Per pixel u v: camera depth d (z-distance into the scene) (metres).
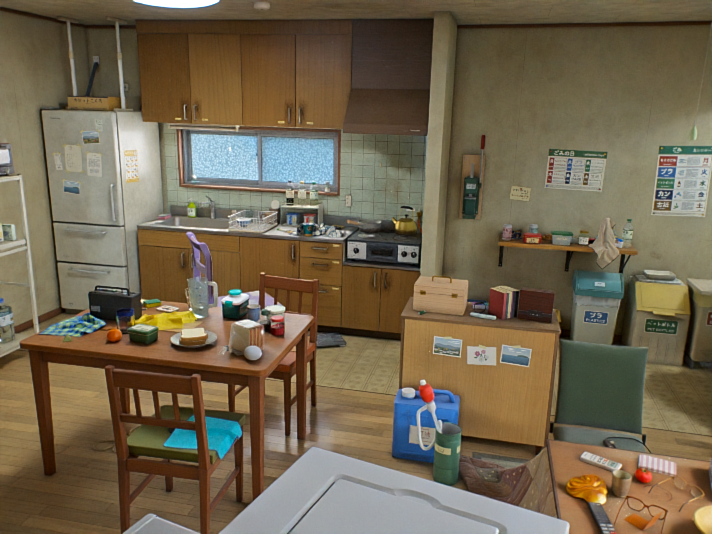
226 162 5.537
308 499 1.421
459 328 3.246
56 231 5.162
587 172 4.777
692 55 4.443
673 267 4.801
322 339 4.868
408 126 4.410
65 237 5.156
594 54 4.579
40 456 3.233
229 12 4.386
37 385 2.945
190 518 2.772
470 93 4.835
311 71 4.704
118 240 5.050
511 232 4.757
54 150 4.986
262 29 4.714
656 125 4.597
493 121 4.845
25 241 4.297
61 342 2.882
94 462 3.186
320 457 1.590
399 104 4.515
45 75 5.002
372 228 4.842
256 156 5.416
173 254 5.137
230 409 3.554
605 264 4.567
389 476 1.516
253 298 4.378
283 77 4.763
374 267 4.759
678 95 4.520
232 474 2.780
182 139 5.518
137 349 2.818
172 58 4.929
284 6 4.051
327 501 1.415
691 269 4.776
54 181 5.054
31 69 4.855
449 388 3.338
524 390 3.245
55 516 2.775
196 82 4.931
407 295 4.761
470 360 3.273
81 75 5.413
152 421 2.436
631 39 4.503
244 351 2.713
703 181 4.613
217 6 4.134
